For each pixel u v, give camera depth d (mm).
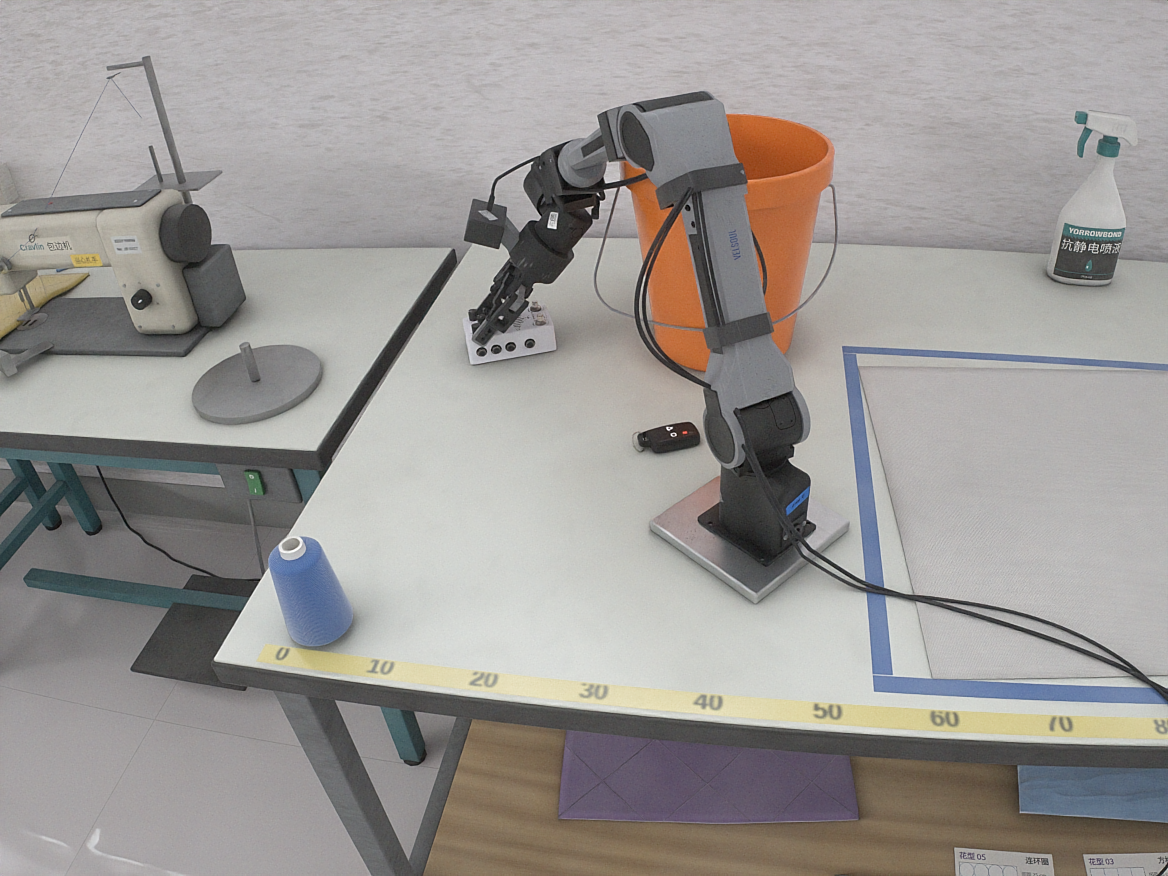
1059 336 1153
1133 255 1358
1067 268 1253
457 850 1240
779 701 727
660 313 1119
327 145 1505
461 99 1415
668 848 1222
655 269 1074
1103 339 1141
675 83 1339
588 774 1324
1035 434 984
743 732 715
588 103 1384
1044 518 872
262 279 1514
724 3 1250
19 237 1279
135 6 1389
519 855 1229
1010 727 682
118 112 1524
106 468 2154
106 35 1429
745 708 724
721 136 748
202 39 1413
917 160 1341
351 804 994
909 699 716
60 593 2010
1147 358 1097
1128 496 886
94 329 1395
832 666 751
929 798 1244
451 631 816
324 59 1406
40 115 1550
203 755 1628
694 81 1332
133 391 1245
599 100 1378
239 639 822
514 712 753
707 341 793
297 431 1129
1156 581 787
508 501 959
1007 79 1234
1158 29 1133
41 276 1622
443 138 1463
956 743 681
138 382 1264
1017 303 1231
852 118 1321
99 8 1398
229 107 1487
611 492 959
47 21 1425
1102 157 1155
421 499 972
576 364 1172
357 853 1454
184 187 1347
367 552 909
